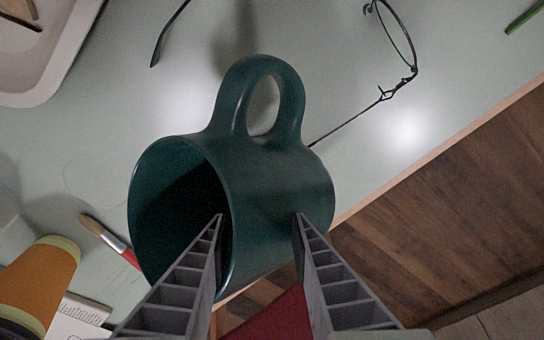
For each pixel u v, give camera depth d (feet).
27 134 0.882
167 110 0.837
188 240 0.639
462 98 0.812
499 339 4.661
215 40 0.737
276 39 0.734
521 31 0.720
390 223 4.397
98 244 1.133
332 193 0.644
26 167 0.946
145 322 0.304
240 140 0.486
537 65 0.763
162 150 0.535
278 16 0.707
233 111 0.474
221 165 0.426
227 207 0.763
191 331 0.270
